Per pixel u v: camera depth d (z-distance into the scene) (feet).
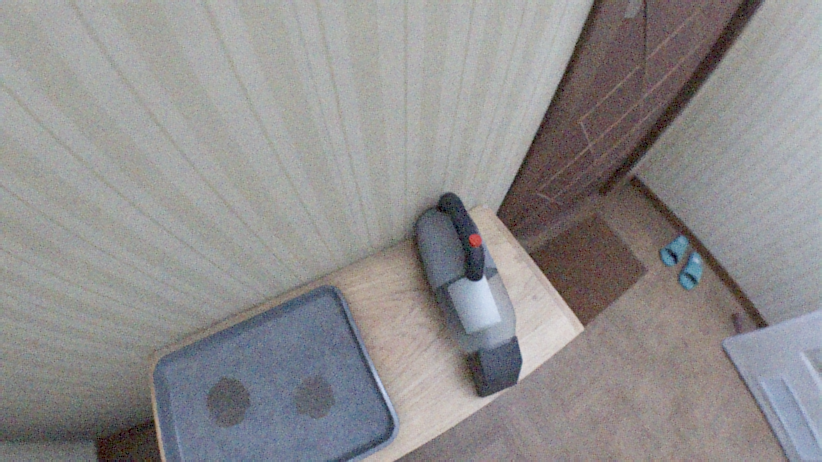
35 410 0.941
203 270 0.925
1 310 0.485
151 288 0.840
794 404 1.710
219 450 0.936
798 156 1.904
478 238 1.018
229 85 0.518
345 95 0.690
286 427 1.021
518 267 1.491
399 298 1.386
